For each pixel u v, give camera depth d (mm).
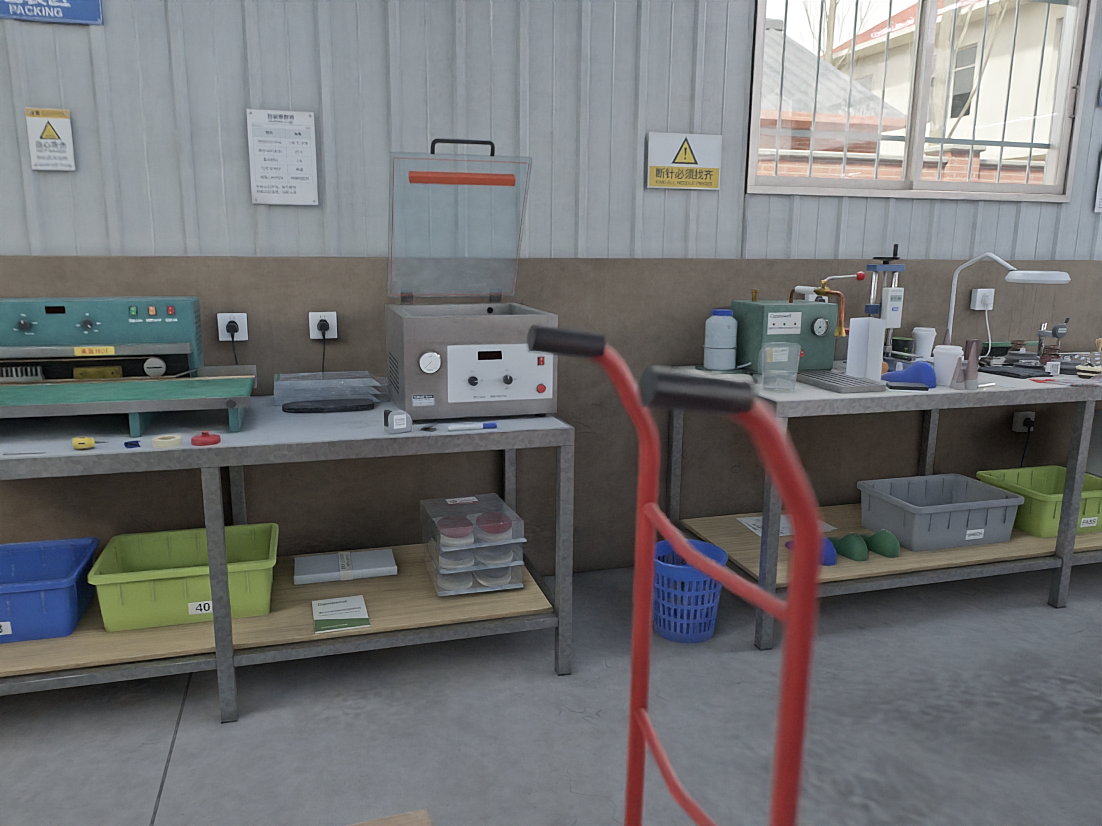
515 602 2476
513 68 2908
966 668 2514
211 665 2157
